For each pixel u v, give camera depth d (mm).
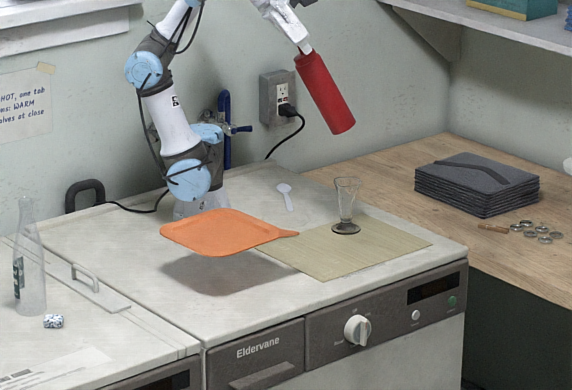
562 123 3805
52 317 2860
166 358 2765
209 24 3527
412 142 4044
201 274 3079
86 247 3206
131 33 3398
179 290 3009
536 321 4031
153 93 3092
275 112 3671
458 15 3616
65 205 3387
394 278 3087
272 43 3662
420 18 3912
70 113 3357
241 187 3524
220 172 3284
